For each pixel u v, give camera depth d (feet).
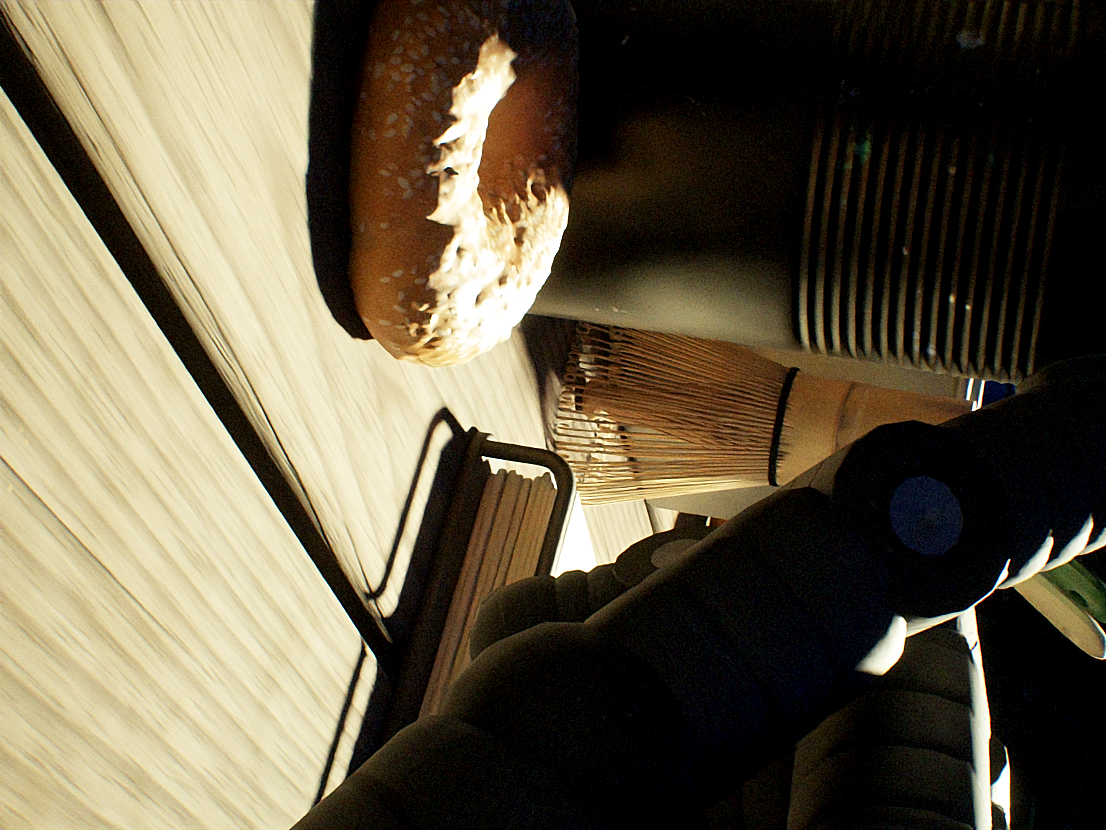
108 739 1.112
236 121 1.148
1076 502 0.611
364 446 1.445
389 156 1.296
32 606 1.004
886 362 1.654
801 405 1.977
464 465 1.678
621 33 1.566
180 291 1.127
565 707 0.536
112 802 1.129
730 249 1.576
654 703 0.543
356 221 1.323
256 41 1.158
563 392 1.969
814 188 1.537
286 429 1.296
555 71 1.446
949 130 1.509
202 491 1.182
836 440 1.963
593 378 1.965
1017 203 1.504
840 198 1.536
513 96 1.429
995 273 1.528
